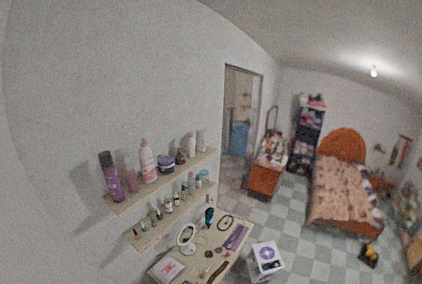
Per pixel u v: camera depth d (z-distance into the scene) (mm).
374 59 667
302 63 2119
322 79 2553
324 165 2707
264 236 1905
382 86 1320
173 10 537
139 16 428
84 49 326
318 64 1830
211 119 1105
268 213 2309
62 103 330
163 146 783
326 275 1135
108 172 454
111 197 537
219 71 1021
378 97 1800
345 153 2695
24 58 162
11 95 165
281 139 3119
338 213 1555
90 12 272
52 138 327
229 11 750
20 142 226
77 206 439
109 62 422
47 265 132
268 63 2072
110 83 457
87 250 479
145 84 587
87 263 435
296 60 2005
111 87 466
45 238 201
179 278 838
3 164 122
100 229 542
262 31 1062
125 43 440
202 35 762
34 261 98
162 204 883
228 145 4162
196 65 810
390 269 624
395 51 324
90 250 494
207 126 1086
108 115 491
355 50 734
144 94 600
